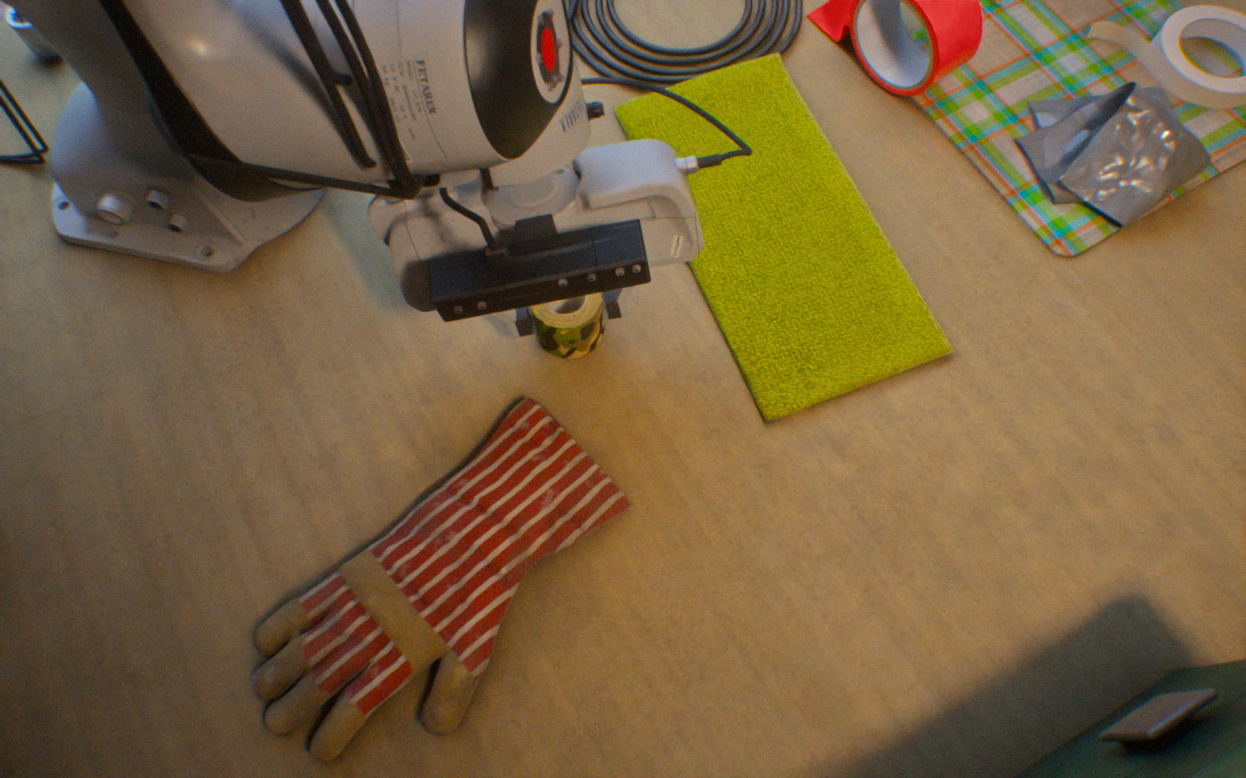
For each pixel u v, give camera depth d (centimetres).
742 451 61.9
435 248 55.5
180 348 65.4
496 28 35.1
